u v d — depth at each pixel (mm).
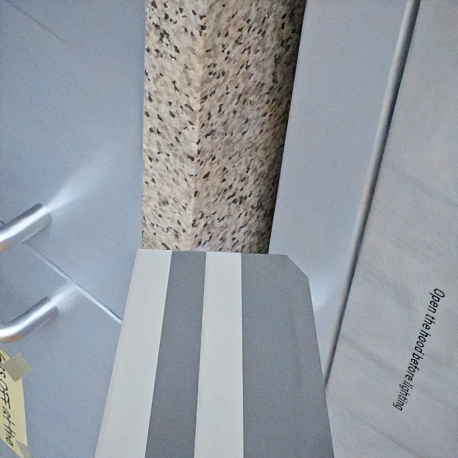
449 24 399
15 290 765
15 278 754
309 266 545
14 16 570
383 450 586
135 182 576
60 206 650
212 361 82
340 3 434
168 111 461
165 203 502
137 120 543
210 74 438
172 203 498
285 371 81
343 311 552
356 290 523
